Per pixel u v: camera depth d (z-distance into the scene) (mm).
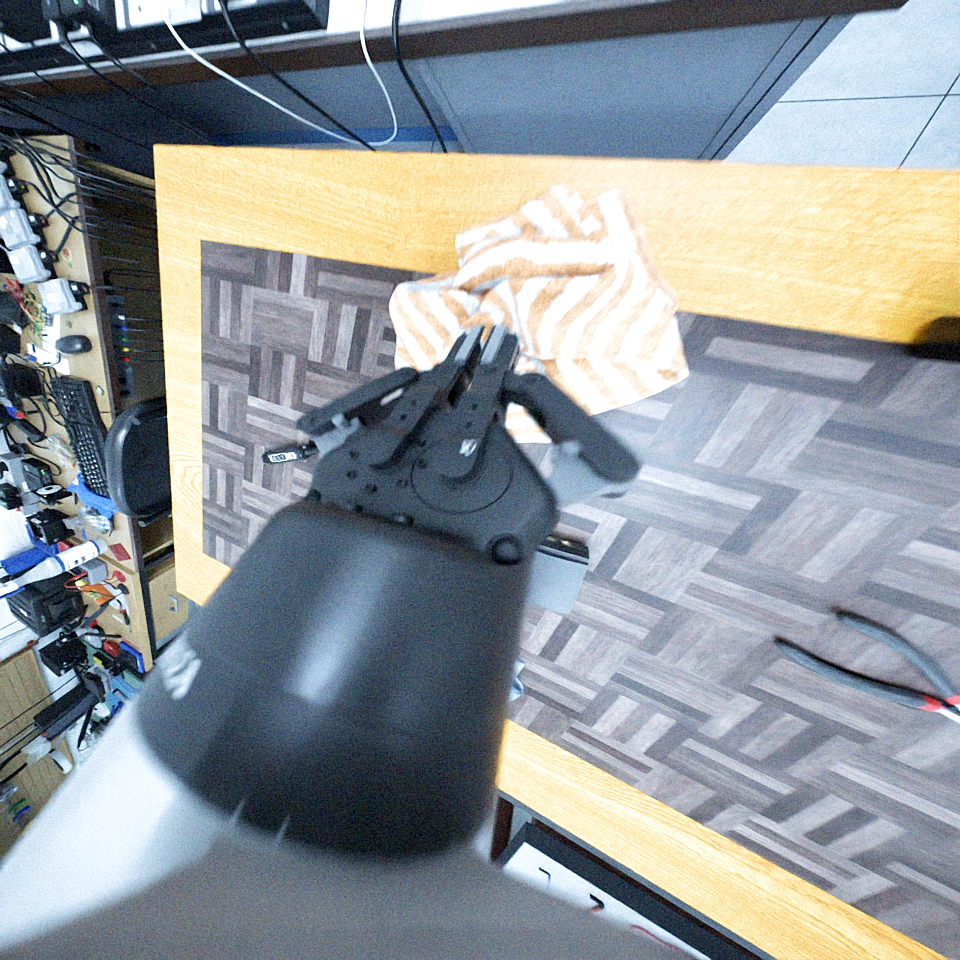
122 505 728
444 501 92
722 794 345
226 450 488
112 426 665
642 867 418
